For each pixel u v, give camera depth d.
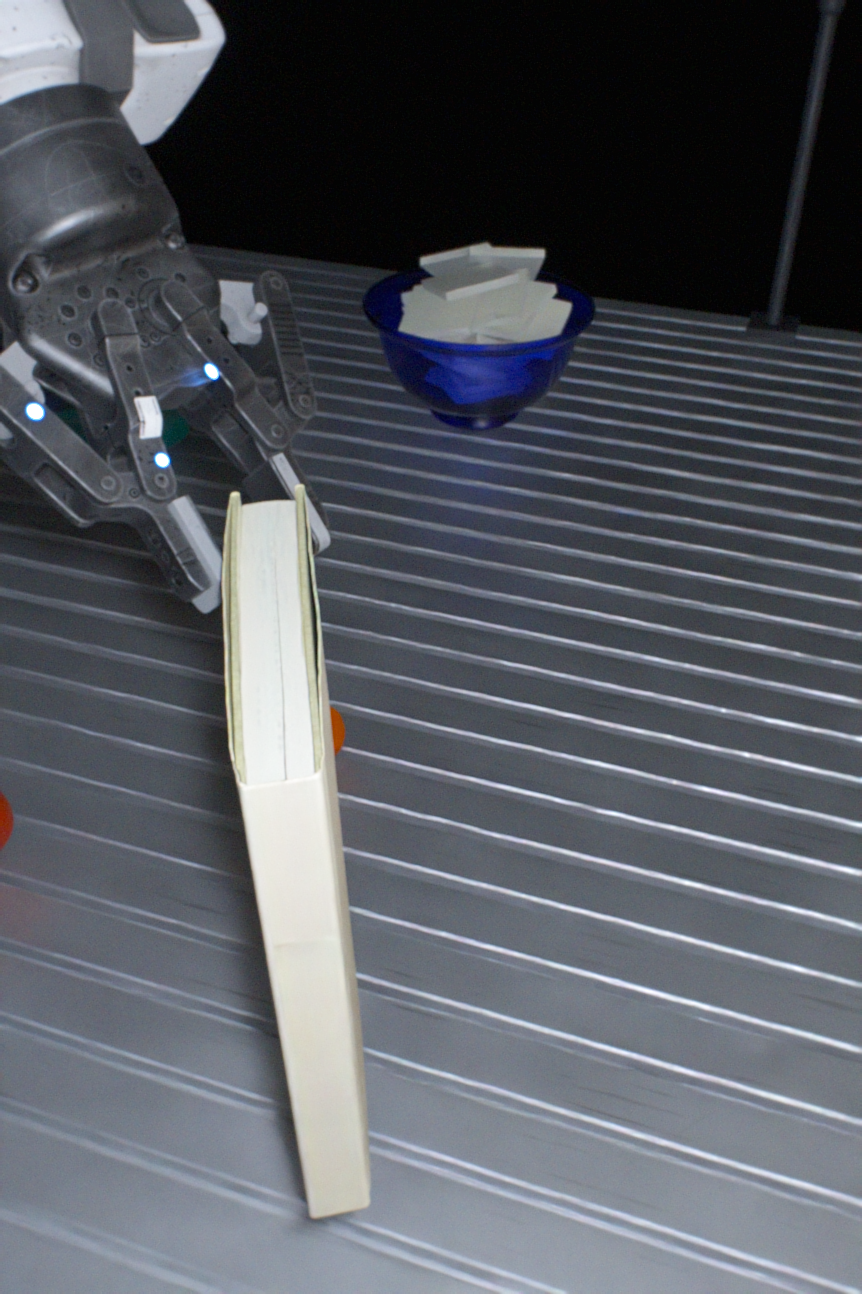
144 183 0.416
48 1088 0.657
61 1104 0.650
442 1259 0.591
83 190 0.401
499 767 0.873
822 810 0.842
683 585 1.070
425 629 1.010
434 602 1.042
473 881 0.784
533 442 1.290
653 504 1.186
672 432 1.322
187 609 1.028
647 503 1.188
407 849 0.805
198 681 0.948
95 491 0.402
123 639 0.992
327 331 1.532
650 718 0.920
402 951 0.736
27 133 0.398
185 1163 0.624
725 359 1.479
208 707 0.923
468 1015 0.708
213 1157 0.626
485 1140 0.636
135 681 0.947
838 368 1.462
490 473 1.233
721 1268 0.584
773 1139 0.639
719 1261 0.599
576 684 0.962
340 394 1.380
